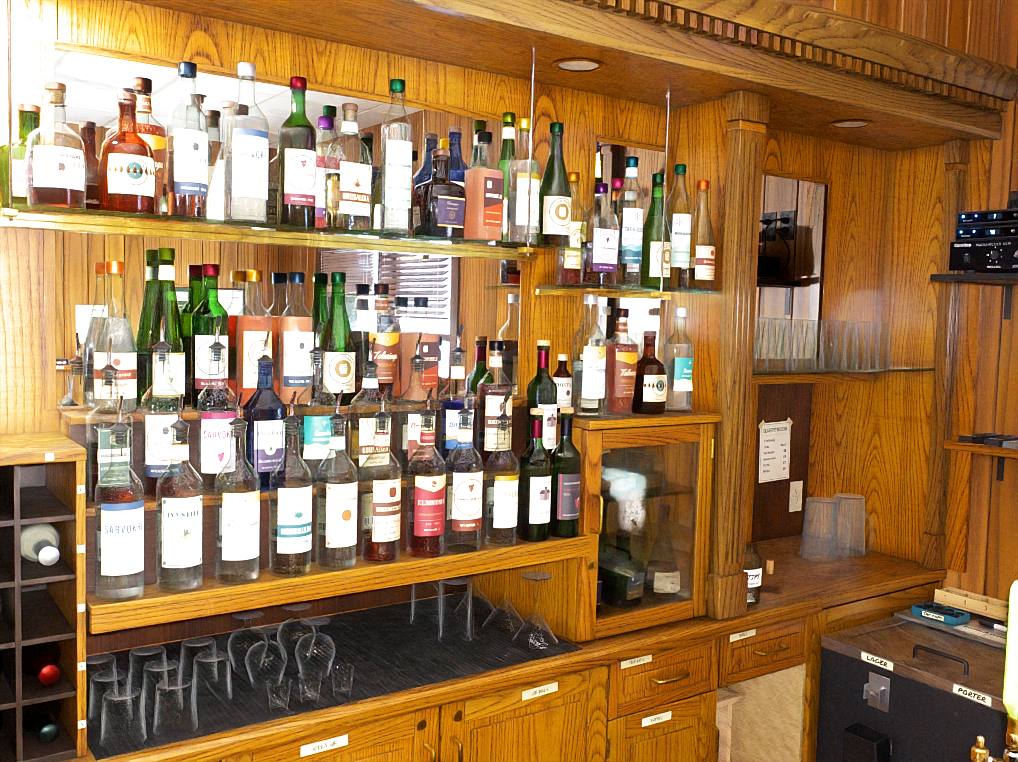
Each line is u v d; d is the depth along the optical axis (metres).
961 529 3.182
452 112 2.351
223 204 1.950
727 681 2.673
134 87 1.873
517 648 2.351
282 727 1.894
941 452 3.186
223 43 2.029
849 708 2.784
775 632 2.786
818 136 3.126
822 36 2.485
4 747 1.727
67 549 1.770
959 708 2.507
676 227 2.544
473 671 2.190
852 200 3.272
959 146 3.102
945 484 3.209
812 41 2.473
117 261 1.875
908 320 3.326
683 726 2.595
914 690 2.613
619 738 2.453
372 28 2.056
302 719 1.923
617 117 2.656
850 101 2.625
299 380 2.086
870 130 3.005
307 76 2.139
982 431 3.139
